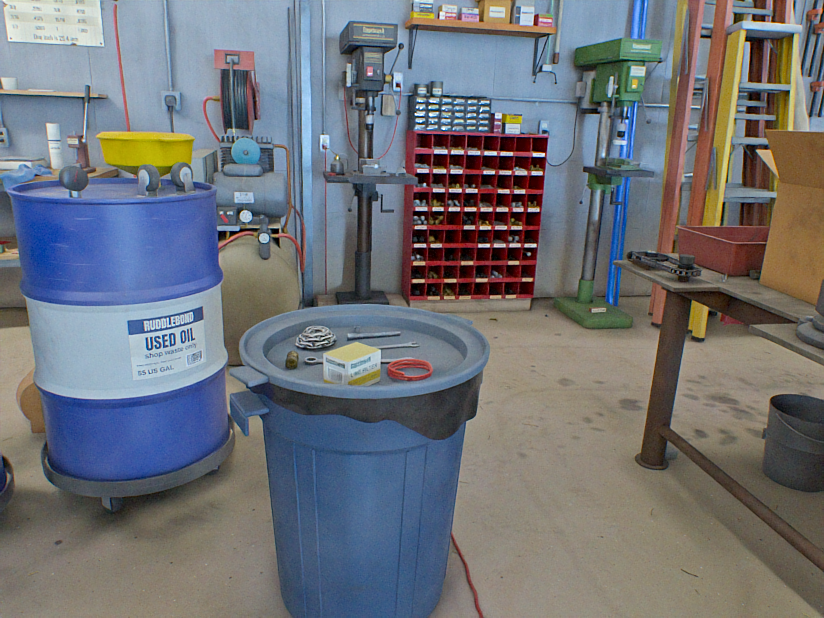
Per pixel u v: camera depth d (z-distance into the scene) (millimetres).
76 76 3681
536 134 4047
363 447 1348
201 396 2037
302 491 1442
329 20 3855
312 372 1473
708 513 2147
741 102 3901
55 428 1943
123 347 1833
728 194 3718
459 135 4078
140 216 1756
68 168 1719
